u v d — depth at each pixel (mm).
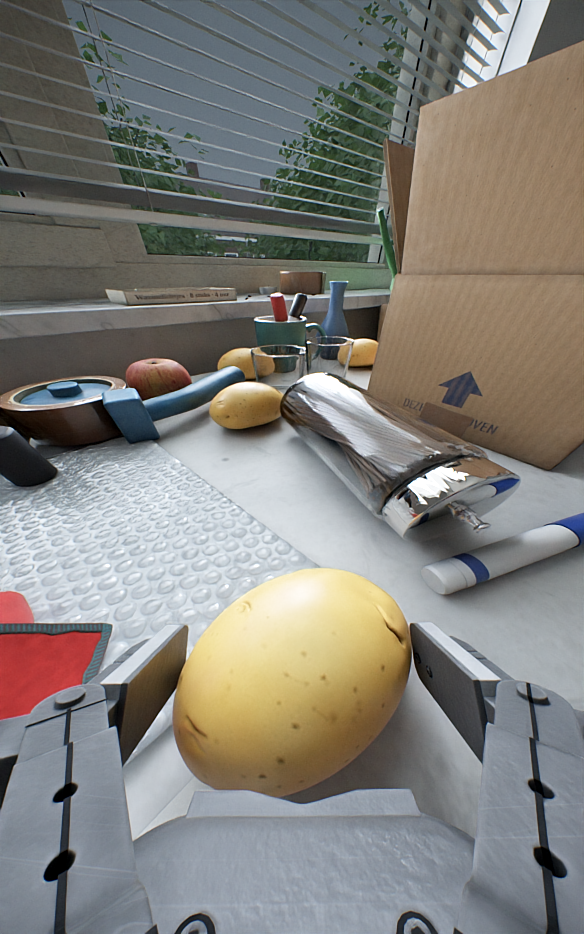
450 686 72
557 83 121
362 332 726
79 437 241
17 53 302
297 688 69
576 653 116
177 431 282
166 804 83
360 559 155
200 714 70
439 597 136
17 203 313
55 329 319
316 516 182
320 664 73
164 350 457
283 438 270
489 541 165
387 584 142
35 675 99
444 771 88
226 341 512
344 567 150
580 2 511
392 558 155
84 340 385
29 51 312
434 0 519
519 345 195
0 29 289
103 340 398
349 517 182
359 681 73
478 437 252
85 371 408
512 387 211
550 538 149
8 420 235
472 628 124
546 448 216
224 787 65
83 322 330
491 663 75
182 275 534
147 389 293
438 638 83
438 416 271
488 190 159
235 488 206
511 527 175
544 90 125
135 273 490
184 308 386
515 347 197
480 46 548
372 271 812
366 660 77
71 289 454
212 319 419
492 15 520
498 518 181
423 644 87
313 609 86
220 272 571
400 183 207
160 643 82
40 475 200
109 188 348
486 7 520
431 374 253
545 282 170
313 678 71
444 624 126
